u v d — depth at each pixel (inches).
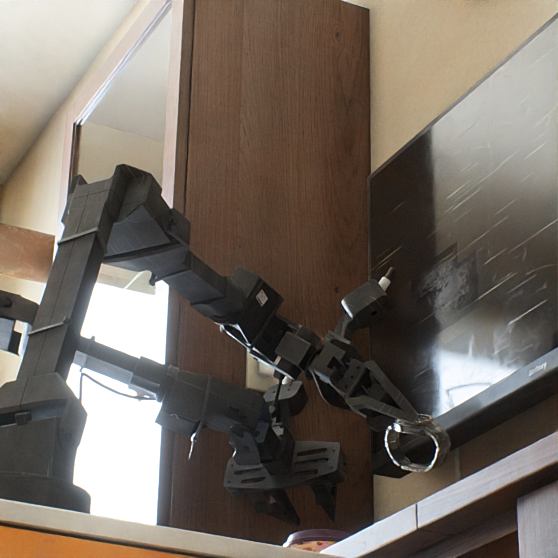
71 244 58.40
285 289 88.67
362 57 98.02
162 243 61.37
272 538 82.26
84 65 155.47
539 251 69.24
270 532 82.34
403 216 81.27
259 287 68.39
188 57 91.92
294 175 92.05
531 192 70.82
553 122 70.39
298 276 89.42
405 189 81.69
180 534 44.10
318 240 91.04
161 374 71.72
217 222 88.30
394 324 79.73
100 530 43.00
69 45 152.39
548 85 71.40
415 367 76.91
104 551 42.88
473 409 71.45
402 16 95.42
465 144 77.06
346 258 91.47
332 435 86.38
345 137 94.92
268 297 69.14
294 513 78.32
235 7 94.88
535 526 43.50
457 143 77.79
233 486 75.80
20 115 164.09
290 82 94.60
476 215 74.71
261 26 95.24
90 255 57.58
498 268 71.98
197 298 66.90
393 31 96.10
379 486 85.76
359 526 84.95
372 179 85.34
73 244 58.33
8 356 159.94
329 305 89.63
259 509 76.51
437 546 49.17
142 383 71.93
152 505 80.60
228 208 89.01
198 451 82.23
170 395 71.36
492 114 75.33
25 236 146.85
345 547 51.85
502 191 73.06
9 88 159.46
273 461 73.95
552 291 67.69
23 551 41.78
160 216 60.88
